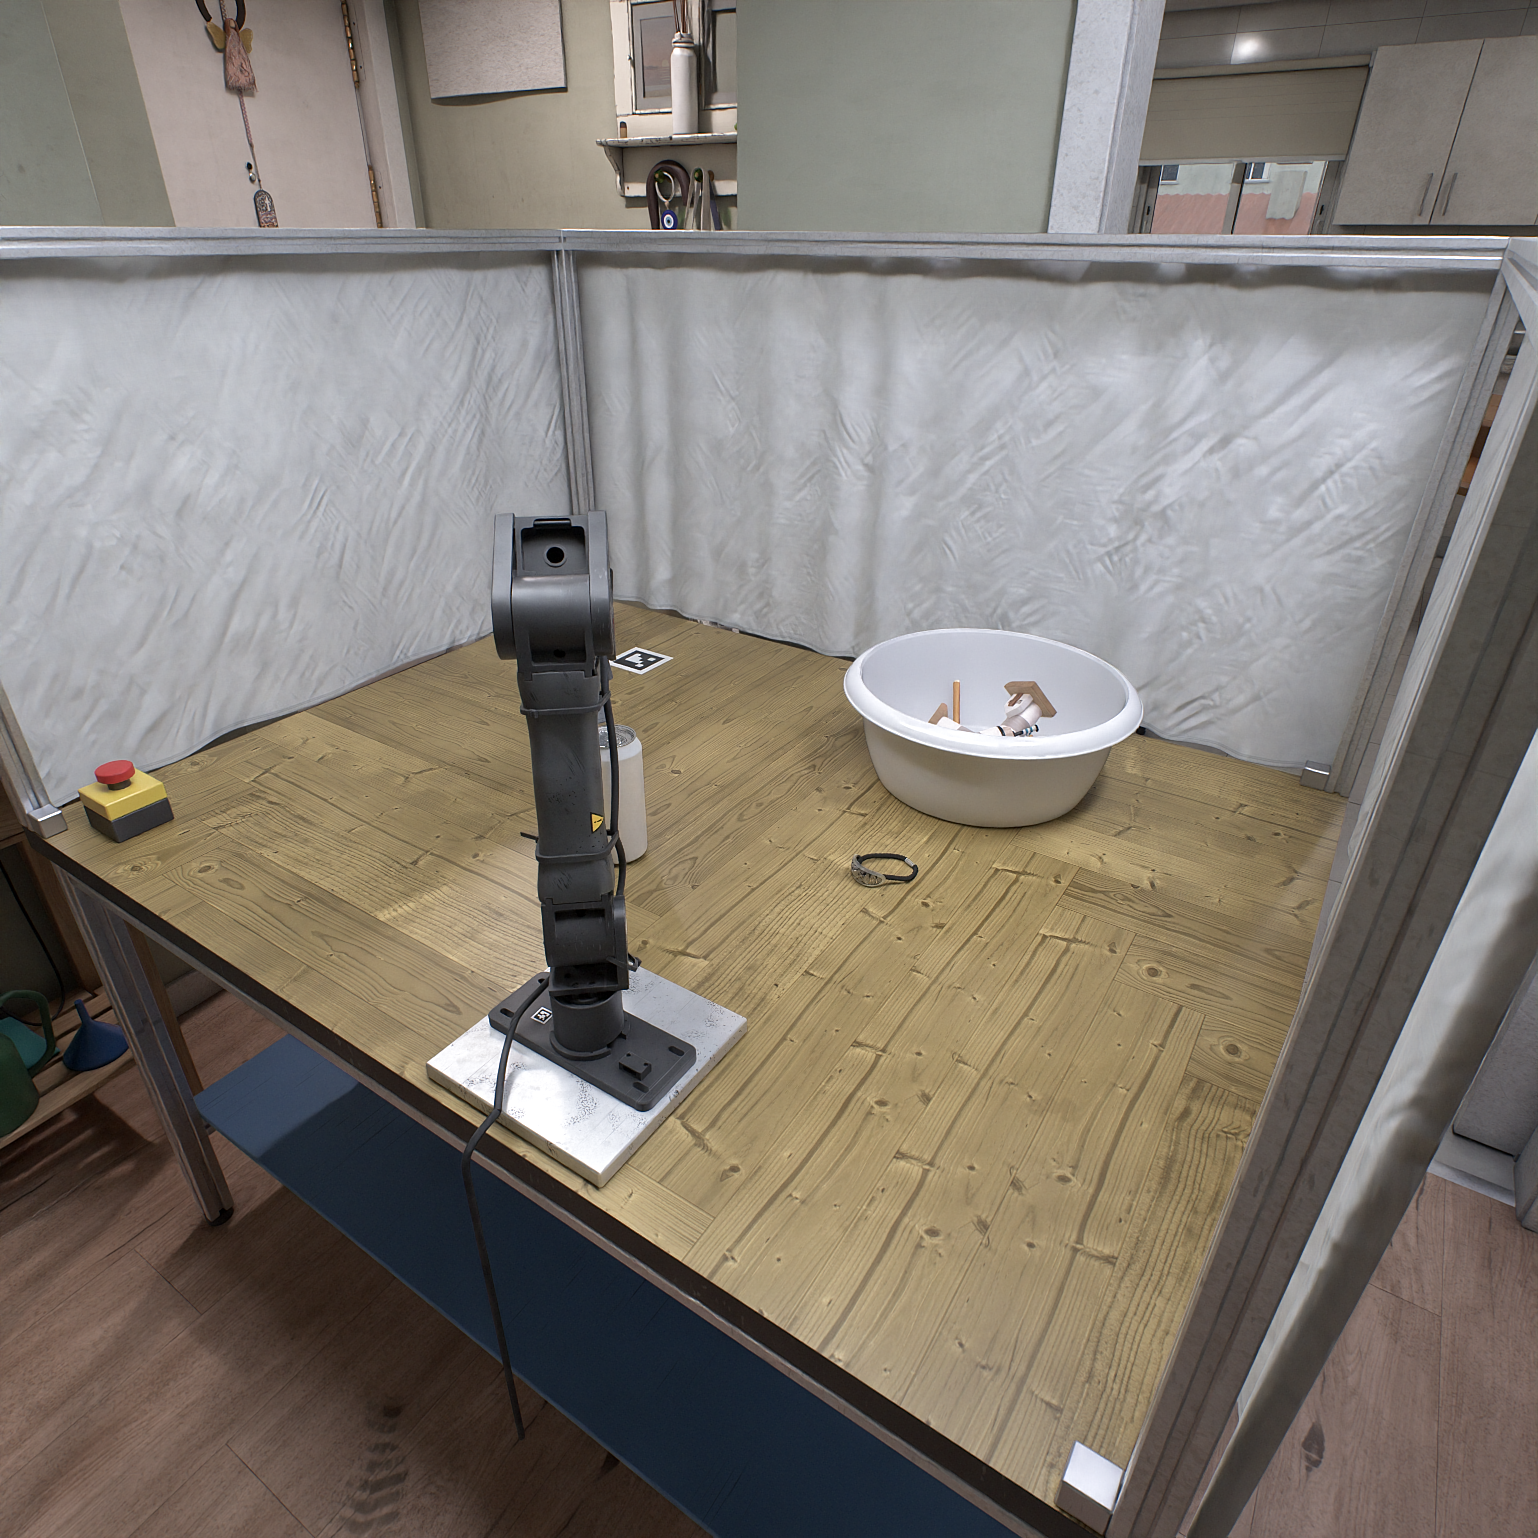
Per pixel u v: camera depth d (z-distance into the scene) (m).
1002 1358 0.633
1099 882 1.097
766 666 1.634
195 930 1.012
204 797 1.248
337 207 2.823
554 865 0.769
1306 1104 0.372
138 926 1.122
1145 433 1.272
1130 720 1.150
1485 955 0.334
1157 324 1.213
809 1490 1.025
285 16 2.569
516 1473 1.241
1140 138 1.350
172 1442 1.270
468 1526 1.190
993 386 1.349
